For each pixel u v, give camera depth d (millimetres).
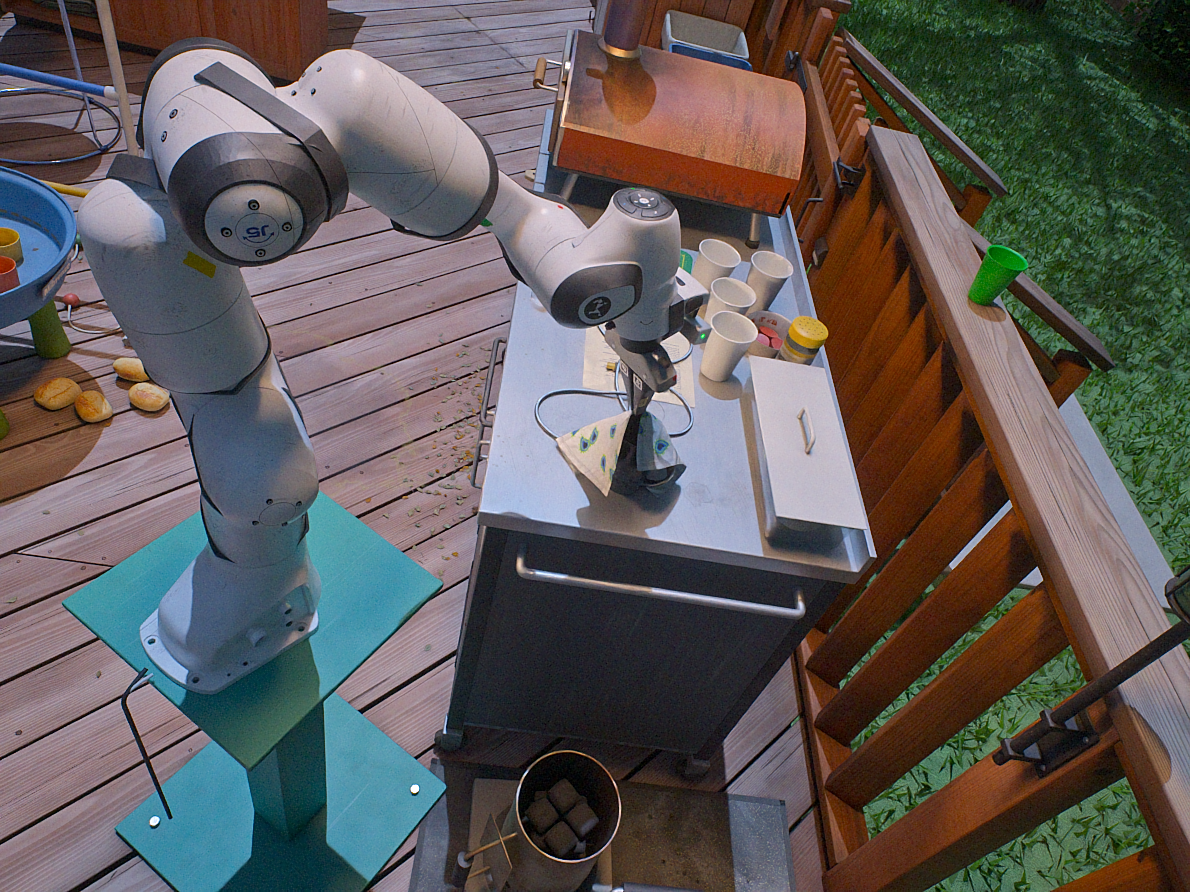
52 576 1931
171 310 685
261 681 1038
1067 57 8750
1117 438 4231
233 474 796
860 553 1312
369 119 647
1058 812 1307
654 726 1748
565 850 1490
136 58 3574
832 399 1471
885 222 2172
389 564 1192
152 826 1613
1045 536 1287
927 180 2074
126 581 1090
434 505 2307
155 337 703
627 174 1790
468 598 1710
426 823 1737
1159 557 3714
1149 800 1029
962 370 1638
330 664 1072
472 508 2328
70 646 1832
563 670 1586
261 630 1022
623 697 1658
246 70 655
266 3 3380
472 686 1644
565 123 1717
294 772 1455
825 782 1906
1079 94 8029
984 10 9493
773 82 1884
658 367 1056
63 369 2348
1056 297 5225
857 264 2274
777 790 1959
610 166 1777
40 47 3464
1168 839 995
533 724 1759
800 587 1356
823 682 2092
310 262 2905
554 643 1514
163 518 2095
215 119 596
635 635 1485
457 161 709
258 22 3434
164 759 1717
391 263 3002
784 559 1295
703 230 1926
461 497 2346
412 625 2041
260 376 865
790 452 1350
